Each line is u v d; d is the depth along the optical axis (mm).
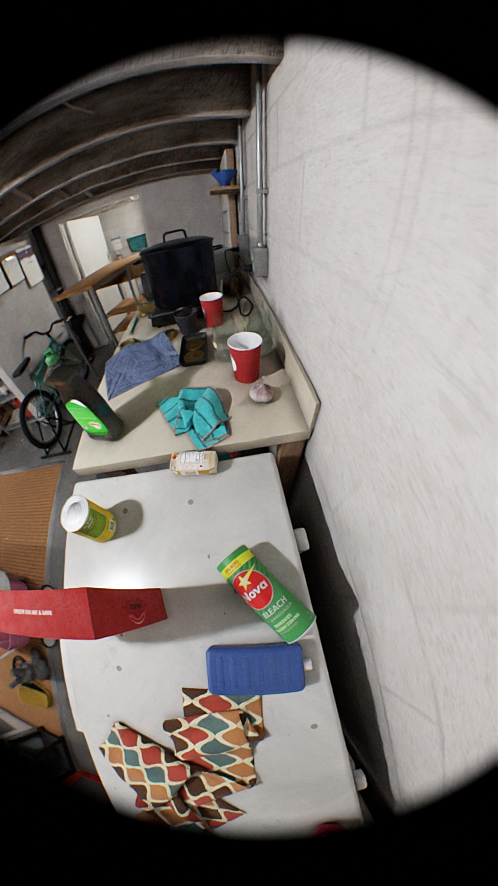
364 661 321
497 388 102
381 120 66
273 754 150
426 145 57
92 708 163
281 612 279
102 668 227
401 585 229
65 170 379
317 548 631
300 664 248
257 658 255
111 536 391
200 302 776
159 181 1143
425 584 184
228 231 1131
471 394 126
